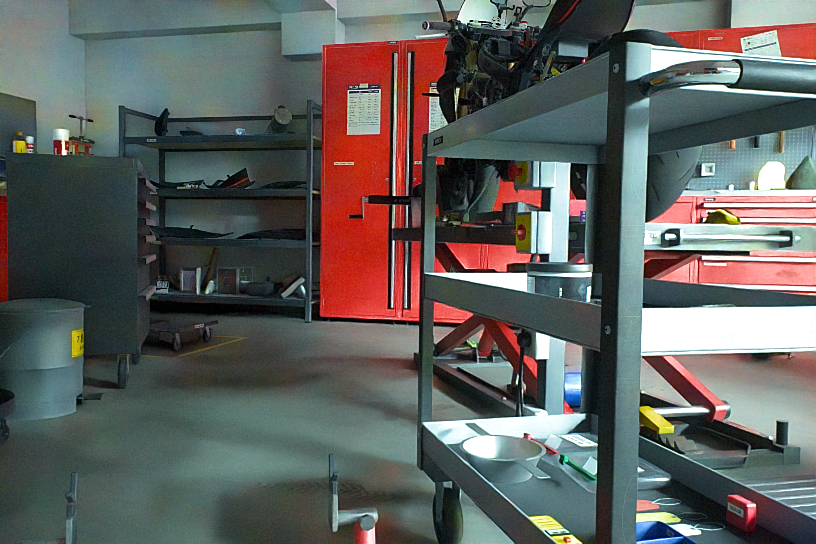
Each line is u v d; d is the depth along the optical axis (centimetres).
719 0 500.0
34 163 277.9
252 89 593.1
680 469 133.6
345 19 553.6
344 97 522.5
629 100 78.4
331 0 540.7
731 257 457.9
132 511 167.5
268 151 591.8
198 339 437.0
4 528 157.7
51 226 280.8
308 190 522.2
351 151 522.9
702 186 505.5
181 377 321.9
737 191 457.8
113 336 288.8
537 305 99.1
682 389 252.6
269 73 588.6
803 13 468.5
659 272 254.9
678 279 469.4
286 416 255.6
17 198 277.2
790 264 452.2
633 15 514.6
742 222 458.2
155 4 591.3
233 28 583.9
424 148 149.2
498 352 376.8
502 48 331.1
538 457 130.5
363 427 242.5
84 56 632.2
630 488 80.9
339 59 522.2
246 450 215.1
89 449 214.5
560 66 305.0
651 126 133.3
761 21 474.9
